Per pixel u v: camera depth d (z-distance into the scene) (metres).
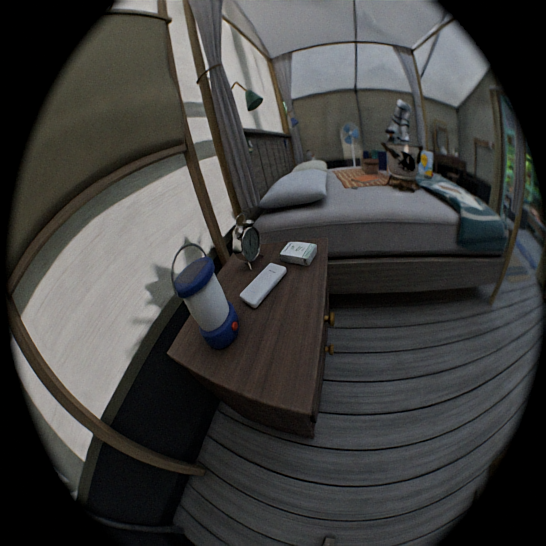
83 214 0.188
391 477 0.263
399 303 0.856
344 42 0.806
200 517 0.251
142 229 0.398
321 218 0.728
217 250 0.749
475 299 0.514
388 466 0.307
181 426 0.462
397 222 0.586
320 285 0.388
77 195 0.142
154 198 0.428
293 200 0.815
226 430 0.621
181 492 0.329
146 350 0.391
